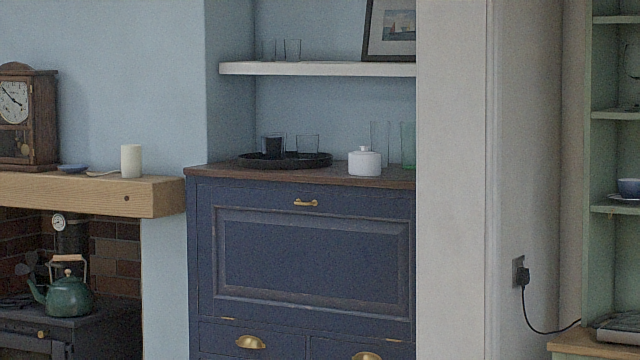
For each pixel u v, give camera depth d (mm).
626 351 3506
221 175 4201
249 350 4235
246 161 4236
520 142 3771
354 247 3989
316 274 4072
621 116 3667
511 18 3666
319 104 4497
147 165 4536
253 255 4190
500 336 3669
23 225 5353
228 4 4460
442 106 3608
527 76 3790
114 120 4592
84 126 4667
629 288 3950
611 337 3564
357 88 4412
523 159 3797
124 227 5202
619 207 3698
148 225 4561
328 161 4270
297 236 4094
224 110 4472
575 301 4083
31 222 5392
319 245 4055
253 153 4442
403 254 3909
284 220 4119
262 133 4633
